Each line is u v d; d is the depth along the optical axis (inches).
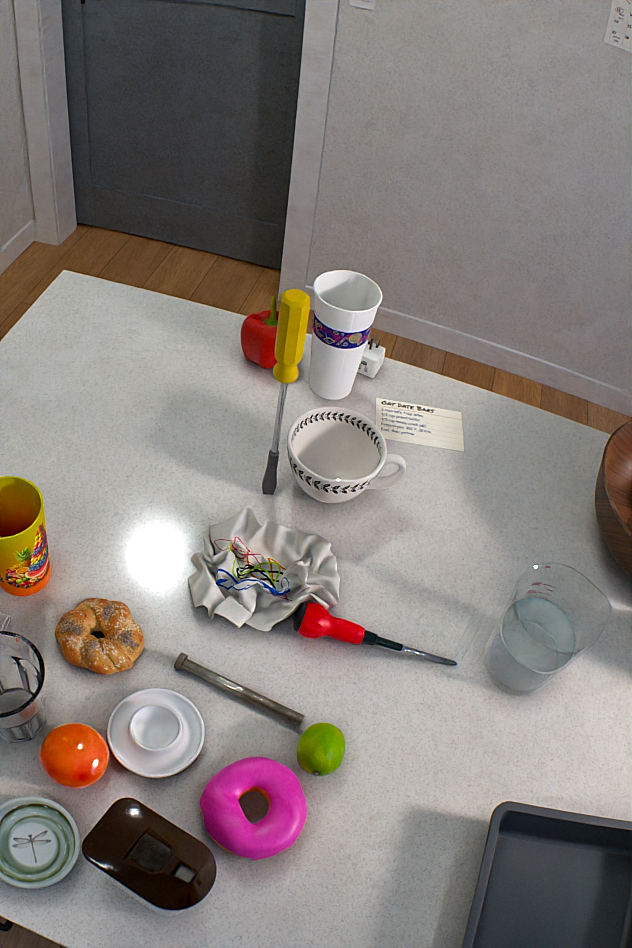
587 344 88.04
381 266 94.06
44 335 44.94
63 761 26.90
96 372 42.89
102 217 113.66
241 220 104.50
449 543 35.68
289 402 41.53
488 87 70.33
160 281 106.86
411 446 39.62
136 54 90.75
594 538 35.76
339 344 38.26
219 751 29.29
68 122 101.83
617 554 32.42
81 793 28.06
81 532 36.02
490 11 63.55
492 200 80.38
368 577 34.51
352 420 36.87
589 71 63.16
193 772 28.72
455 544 35.64
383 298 97.55
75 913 24.88
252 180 99.33
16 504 32.93
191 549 35.48
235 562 34.23
